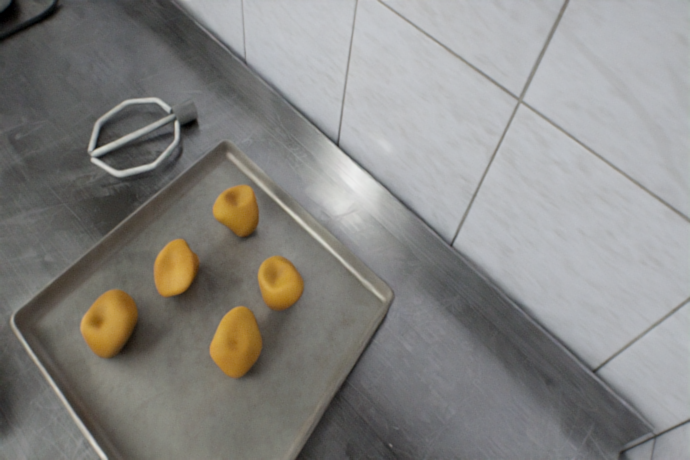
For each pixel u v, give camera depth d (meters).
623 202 0.359
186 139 0.594
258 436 0.412
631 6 0.292
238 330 0.424
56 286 0.447
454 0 0.376
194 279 0.486
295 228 0.543
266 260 0.466
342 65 0.510
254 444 0.408
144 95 0.625
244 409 0.423
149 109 0.613
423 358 0.479
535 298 0.476
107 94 0.616
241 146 0.602
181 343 0.448
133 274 0.479
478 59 0.387
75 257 0.480
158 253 0.497
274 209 0.553
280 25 0.552
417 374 0.468
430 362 0.478
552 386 0.484
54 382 0.394
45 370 0.397
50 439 0.387
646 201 0.346
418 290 0.523
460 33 0.387
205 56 0.675
